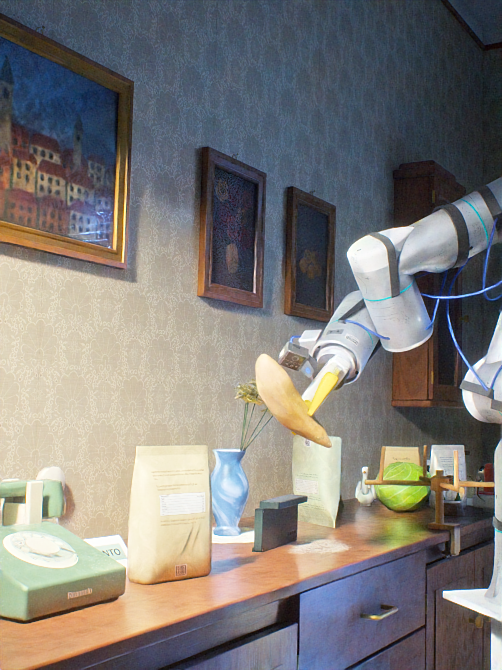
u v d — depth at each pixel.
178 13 1.949
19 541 1.168
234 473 1.793
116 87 1.733
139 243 1.814
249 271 2.167
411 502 2.248
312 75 2.498
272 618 1.350
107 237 1.716
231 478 1.786
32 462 1.545
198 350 1.986
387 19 2.983
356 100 2.752
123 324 1.764
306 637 1.400
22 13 1.548
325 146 2.559
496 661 1.545
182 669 1.120
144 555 1.291
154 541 1.294
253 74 2.219
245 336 2.159
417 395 2.894
